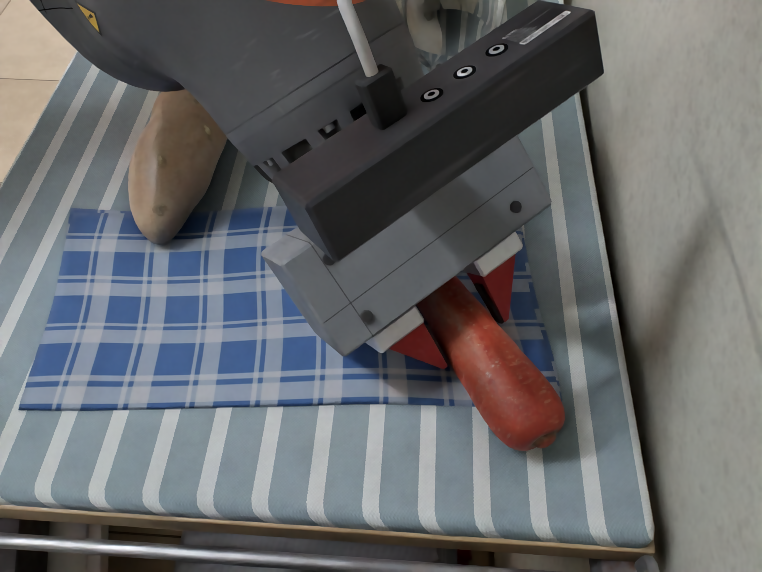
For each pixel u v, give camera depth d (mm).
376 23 297
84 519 368
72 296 428
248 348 405
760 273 288
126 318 418
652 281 415
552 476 359
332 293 325
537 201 354
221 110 310
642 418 419
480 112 229
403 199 229
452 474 360
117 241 455
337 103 294
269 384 391
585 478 359
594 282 436
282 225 463
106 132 524
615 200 499
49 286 436
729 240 317
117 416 381
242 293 429
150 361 400
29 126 1775
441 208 337
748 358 294
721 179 329
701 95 357
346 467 363
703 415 335
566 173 496
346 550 865
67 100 548
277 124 299
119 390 389
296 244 332
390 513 349
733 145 318
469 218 343
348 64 291
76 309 422
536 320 416
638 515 347
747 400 293
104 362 399
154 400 385
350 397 386
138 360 400
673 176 390
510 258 376
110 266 442
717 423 320
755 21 304
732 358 309
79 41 332
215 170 499
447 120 224
